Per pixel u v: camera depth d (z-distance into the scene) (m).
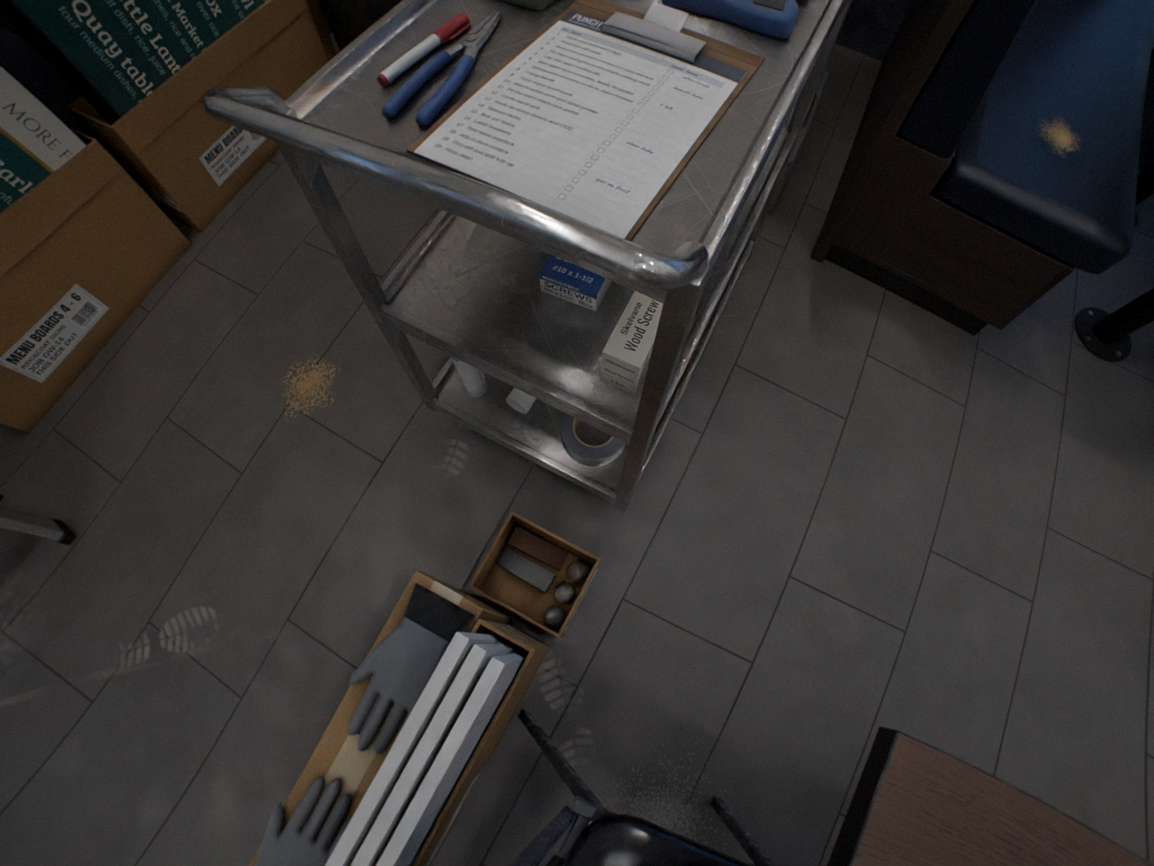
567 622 1.045
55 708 1.026
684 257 0.350
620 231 0.449
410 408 1.309
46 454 1.242
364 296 0.780
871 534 1.213
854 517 1.227
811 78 0.870
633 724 1.063
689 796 1.008
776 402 1.330
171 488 1.219
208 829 0.953
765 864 0.693
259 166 1.601
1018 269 1.151
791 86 0.510
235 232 1.512
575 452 1.058
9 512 1.052
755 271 1.472
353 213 1.533
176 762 0.996
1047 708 1.060
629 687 1.091
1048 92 1.160
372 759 0.701
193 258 1.478
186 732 1.018
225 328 1.388
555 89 0.517
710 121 0.505
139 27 1.109
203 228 1.514
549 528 1.212
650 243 0.450
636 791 1.012
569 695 1.083
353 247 0.685
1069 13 1.291
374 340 1.376
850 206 1.278
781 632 1.133
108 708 1.029
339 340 1.375
